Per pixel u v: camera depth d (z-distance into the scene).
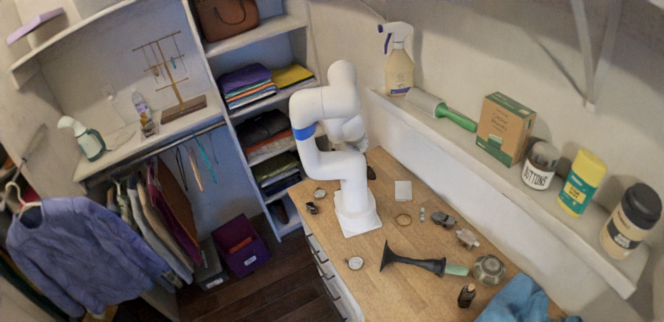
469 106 0.715
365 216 0.895
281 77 1.570
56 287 0.901
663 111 0.282
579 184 0.422
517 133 0.519
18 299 0.974
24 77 0.871
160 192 1.415
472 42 0.617
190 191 1.918
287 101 1.931
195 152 1.793
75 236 0.860
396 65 0.791
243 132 1.637
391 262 0.796
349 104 0.665
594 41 0.362
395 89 0.838
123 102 1.409
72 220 0.832
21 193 1.053
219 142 1.843
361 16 0.974
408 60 0.788
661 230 0.326
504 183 0.534
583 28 0.247
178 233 1.466
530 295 0.657
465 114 0.740
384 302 0.753
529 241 0.683
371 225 0.941
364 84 1.170
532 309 0.617
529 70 0.514
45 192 0.887
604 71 0.353
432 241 0.874
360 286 0.800
